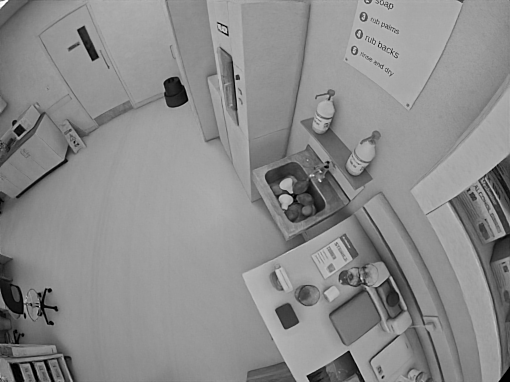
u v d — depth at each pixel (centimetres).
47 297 120.5
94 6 115.7
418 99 34.0
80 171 217.7
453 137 27.7
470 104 19.9
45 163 198.2
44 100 165.3
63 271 142.0
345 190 82.7
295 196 103.1
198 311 133.4
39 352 55.7
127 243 164.4
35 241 157.7
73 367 80.4
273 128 105.6
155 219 177.8
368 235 73.9
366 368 43.3
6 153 140.9
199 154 217.8
